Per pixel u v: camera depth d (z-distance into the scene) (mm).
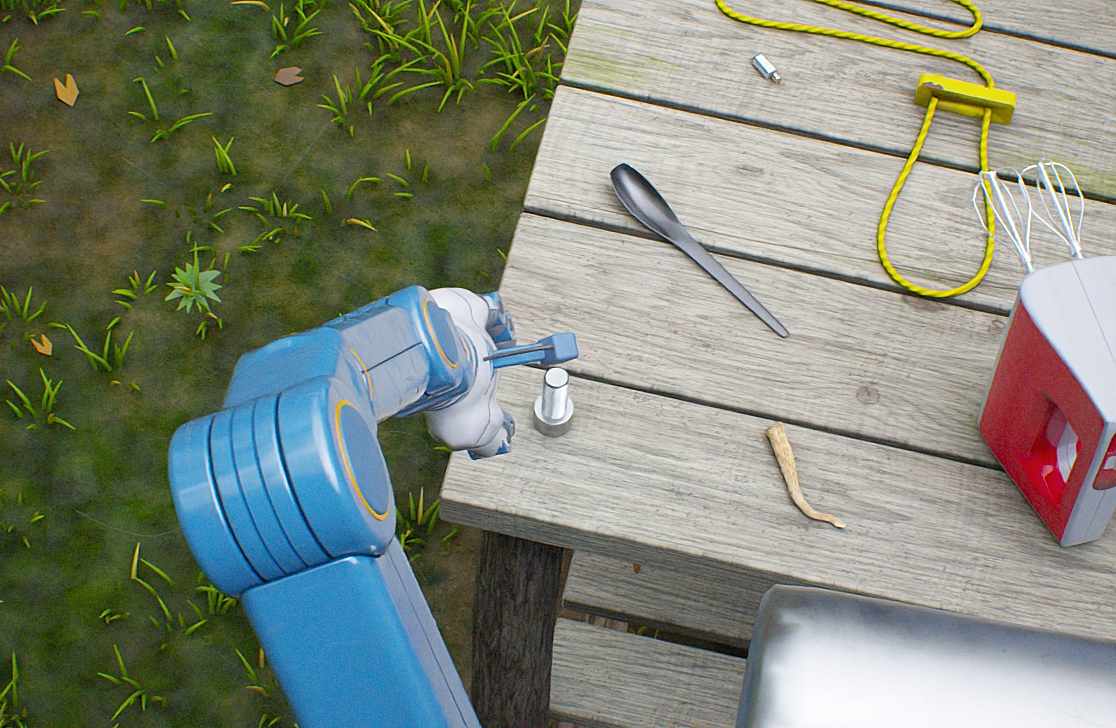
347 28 3306
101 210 3153
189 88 3250
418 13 3322
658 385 2203
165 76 3258
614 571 2652
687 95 2354
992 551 2138
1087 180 2329
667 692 2588
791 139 2336
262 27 3302
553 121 2333
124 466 2980
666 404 2193
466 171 3203
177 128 3198
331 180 3188
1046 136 2351
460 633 2898
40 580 2903
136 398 3025
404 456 3004
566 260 2261
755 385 2207
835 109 2354
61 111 3224
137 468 2979
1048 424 2088
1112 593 2124
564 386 2124
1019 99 2370
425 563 2939
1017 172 2098
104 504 2954
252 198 3145
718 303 2246
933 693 1097
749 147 2329
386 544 1417
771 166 2320
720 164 2318
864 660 1104
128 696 2839
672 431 2181
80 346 3056
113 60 3267
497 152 3220
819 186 2312
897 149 2337
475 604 2360
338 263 3129
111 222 3145
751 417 2191
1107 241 2297
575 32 2384
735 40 2388
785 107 2353
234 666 2863
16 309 3068
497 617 2337
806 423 2194
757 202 2300
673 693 2588
